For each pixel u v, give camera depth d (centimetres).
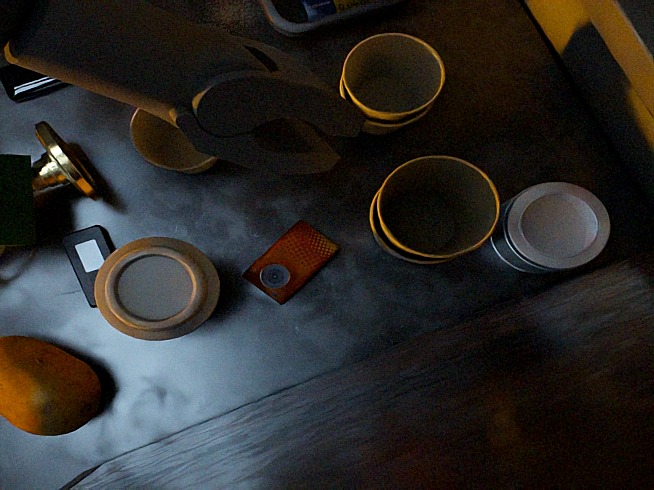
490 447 19.9
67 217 68.5
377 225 68.9
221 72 46.3
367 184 69.8
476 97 71.4
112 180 69.1
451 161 56.2
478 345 42.6
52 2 40.1
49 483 65.2
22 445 65.6
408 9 72.4
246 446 39.1
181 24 45.5
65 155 60.9
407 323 68.2
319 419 38.3
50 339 66.9
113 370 66.7
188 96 46.5
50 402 59.2
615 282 46.8
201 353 67.2
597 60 66.7
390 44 62.0
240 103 46.9
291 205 69.3
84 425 66.0
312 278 68.4
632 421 17.3
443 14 72.4
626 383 21.0
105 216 68.6
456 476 18.5
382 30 72.0
